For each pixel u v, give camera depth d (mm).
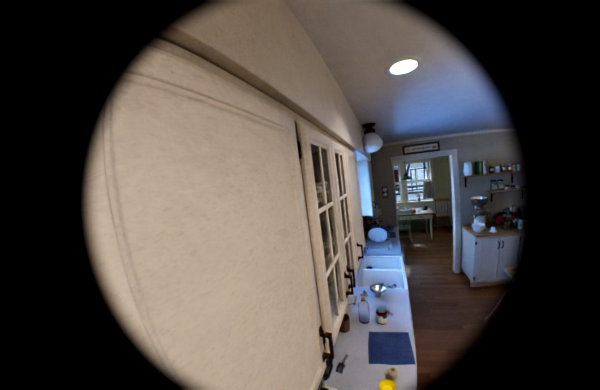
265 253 316
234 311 241
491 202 2859
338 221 757
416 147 3199
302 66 518
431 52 725
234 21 260
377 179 3530
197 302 194
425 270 3518
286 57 425
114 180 133
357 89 1083
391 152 3375
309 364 430
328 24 555
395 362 944
